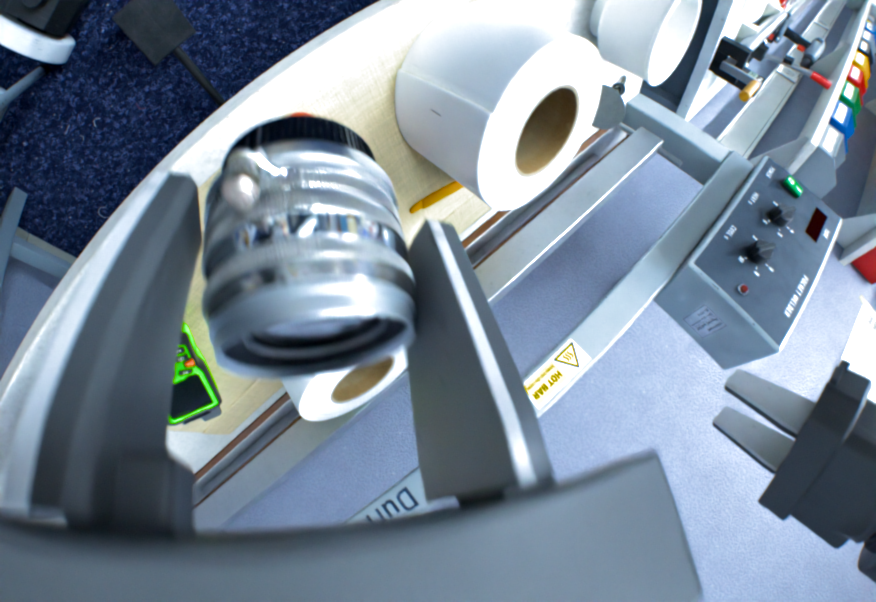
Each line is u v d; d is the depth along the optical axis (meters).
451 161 0.243
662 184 0.738
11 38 0.254
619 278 0.683
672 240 0.407
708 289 0.353
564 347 0.393
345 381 0.382
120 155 0.678
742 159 0.423
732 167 0.423
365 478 0.648
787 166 0.579
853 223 0.497
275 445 0.450
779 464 0.150
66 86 0.469
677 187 0.726
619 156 0.501
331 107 0.224
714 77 0.652
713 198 0.413
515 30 0.185
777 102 0.694
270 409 0.482
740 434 0.182
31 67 0.381
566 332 0.669
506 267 0.473
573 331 0.398
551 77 0.193
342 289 0.053
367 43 0.203
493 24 0.193
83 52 0.451
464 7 0.214
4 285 0.458
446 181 0.378
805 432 0.120
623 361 0.622
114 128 0.622
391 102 0.254
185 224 0.052
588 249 0.722
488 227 0.528
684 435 0.541
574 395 0.622
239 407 0.417
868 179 0.570
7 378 0.161
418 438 0.070
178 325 0.054
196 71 0.588
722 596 0.400
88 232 0.731
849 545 0.338
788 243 0.330
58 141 0.529
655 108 0.501
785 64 0.550
